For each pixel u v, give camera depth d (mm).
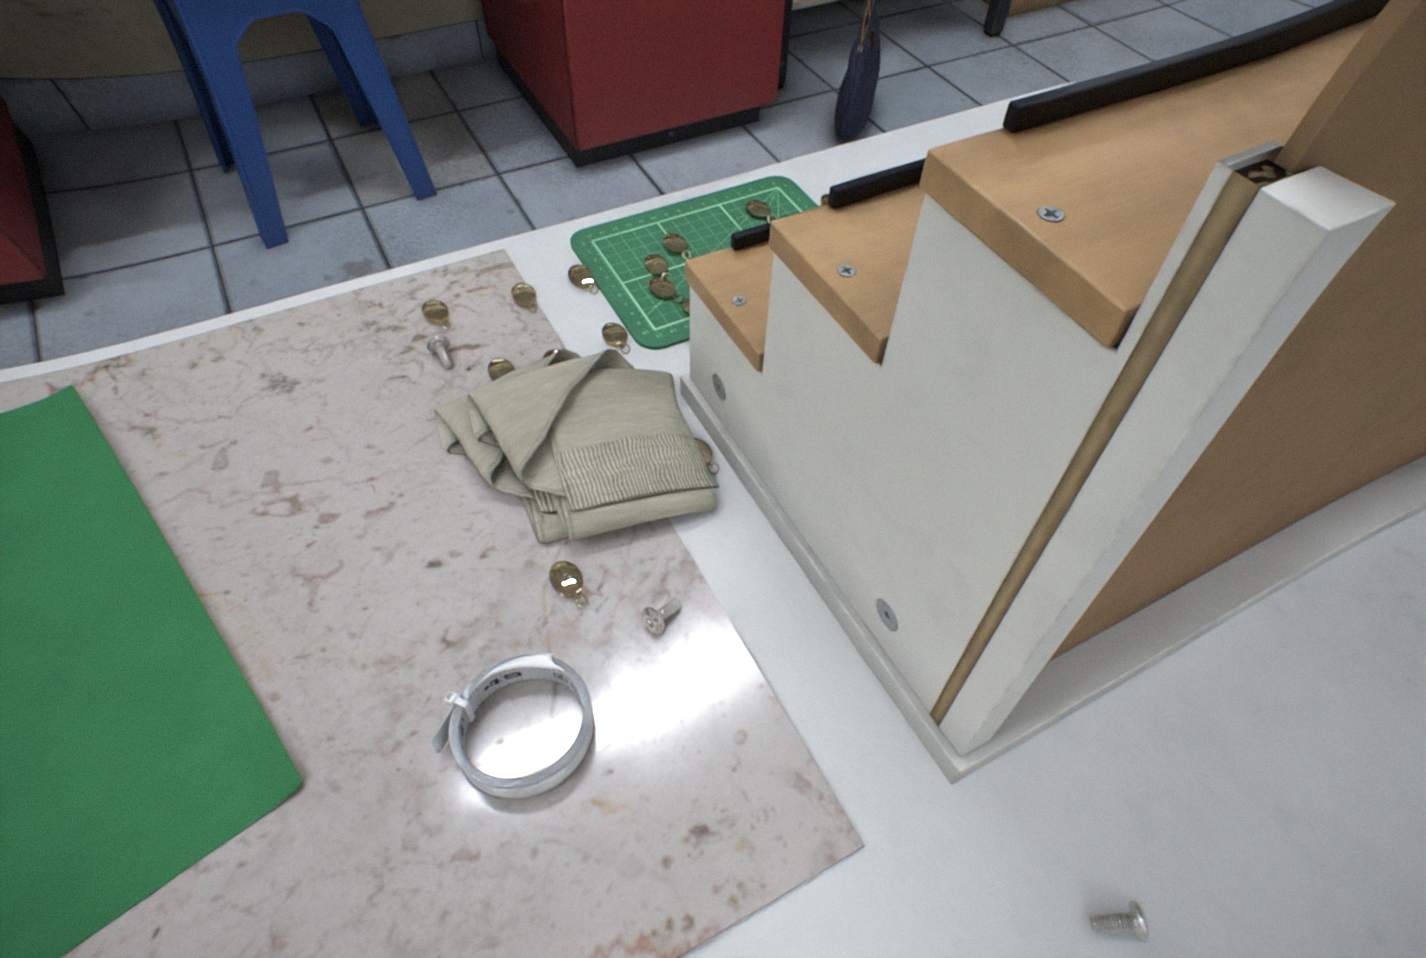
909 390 287
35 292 1575
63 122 1914
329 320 526
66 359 501
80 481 442
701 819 347
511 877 331
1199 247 173
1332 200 155
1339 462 379
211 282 1637
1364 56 148
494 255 572
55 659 381
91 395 480
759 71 1909
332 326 523
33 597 400
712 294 408
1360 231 157
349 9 1539
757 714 375
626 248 581
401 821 343
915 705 367
